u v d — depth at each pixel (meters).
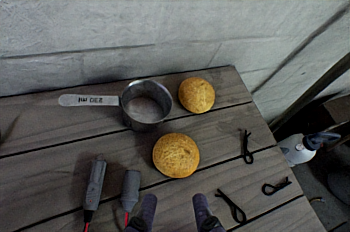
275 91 0.794
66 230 0.273
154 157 0.327
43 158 0.306
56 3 0.238
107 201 0.302
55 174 0.300
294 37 0.485
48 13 0.245
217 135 0.395
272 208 0.357
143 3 0.277
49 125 0.329
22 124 0.320
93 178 0.291
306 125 1.197
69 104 0.300
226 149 0.386
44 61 0.305
